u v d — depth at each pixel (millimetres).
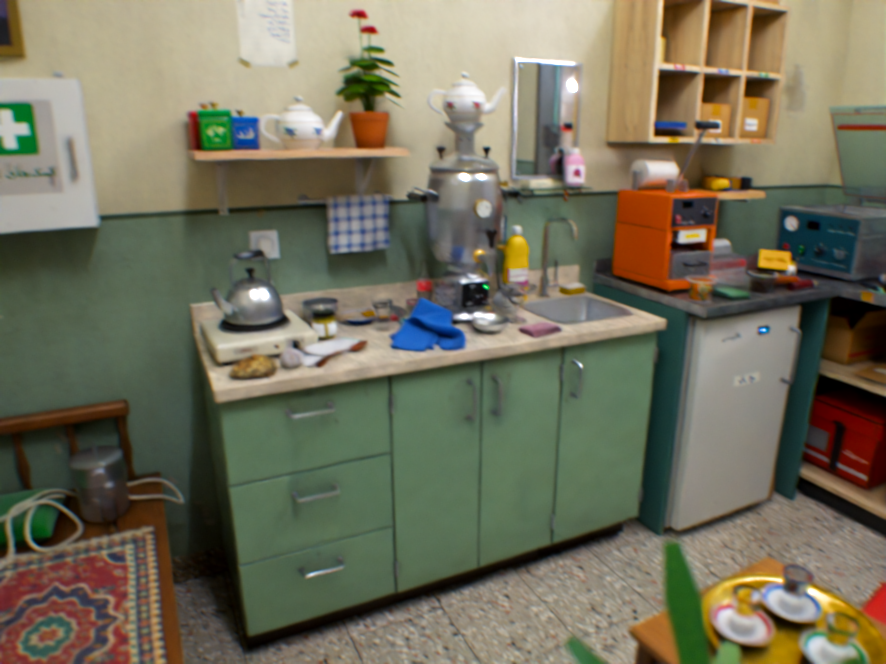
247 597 1705
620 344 2054
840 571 2154
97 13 1599
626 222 2343
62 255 1711
